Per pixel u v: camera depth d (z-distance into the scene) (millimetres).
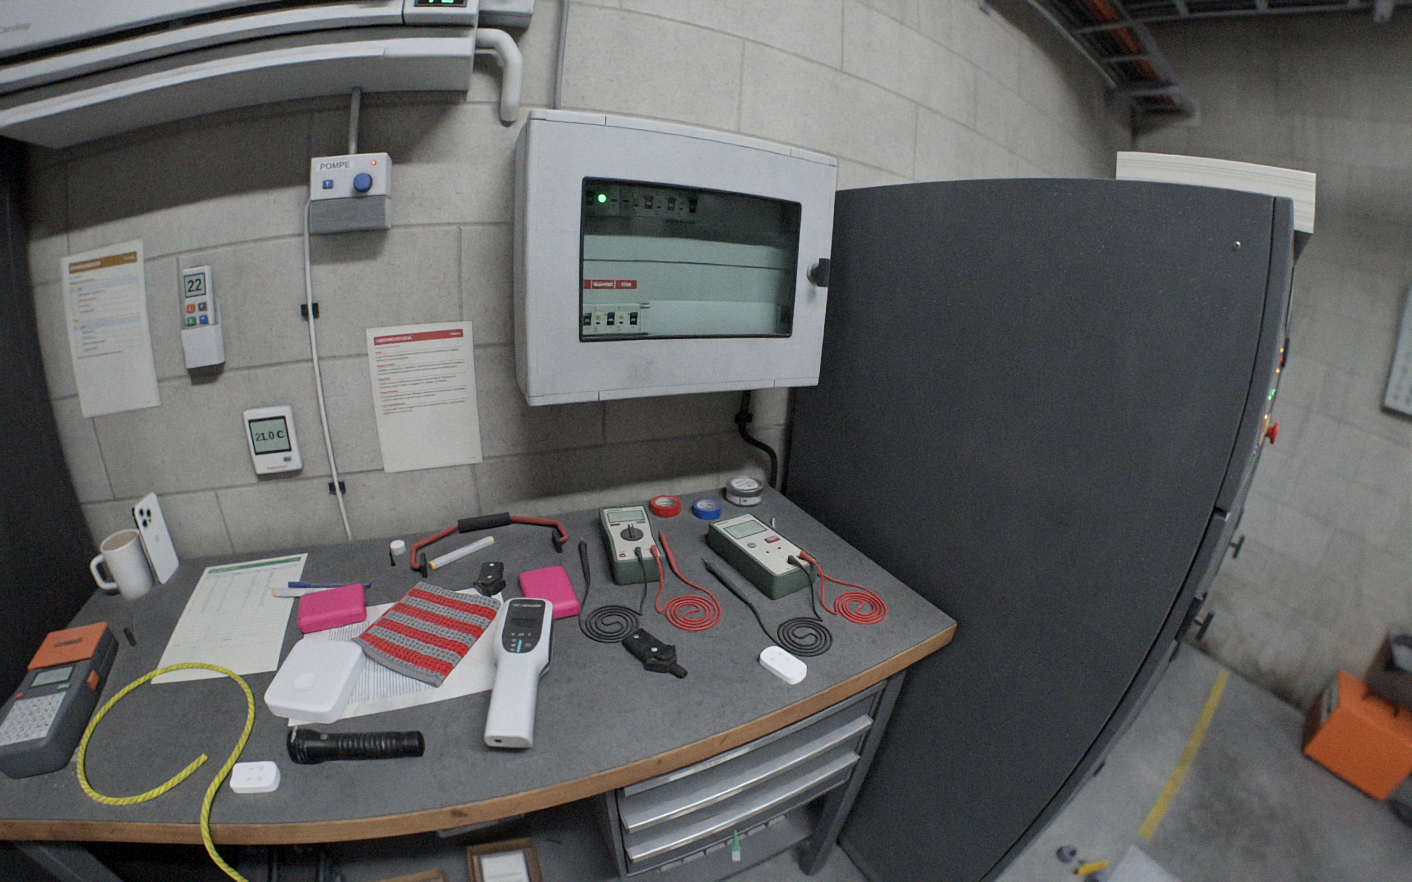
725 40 773
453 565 717
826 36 853
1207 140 1273
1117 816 931
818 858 901
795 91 869
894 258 751
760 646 609
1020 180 528
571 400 676
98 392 435
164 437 528
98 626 322
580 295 634
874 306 808
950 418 693
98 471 458
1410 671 538
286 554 662
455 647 536
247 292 555
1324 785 667
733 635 628
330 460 689
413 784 359
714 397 1009
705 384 766
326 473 699
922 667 767
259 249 546
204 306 503
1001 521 623
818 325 831
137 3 208
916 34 944
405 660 501
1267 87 935
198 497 583
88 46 203
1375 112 576
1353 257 819
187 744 291
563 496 922
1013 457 600
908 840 782
